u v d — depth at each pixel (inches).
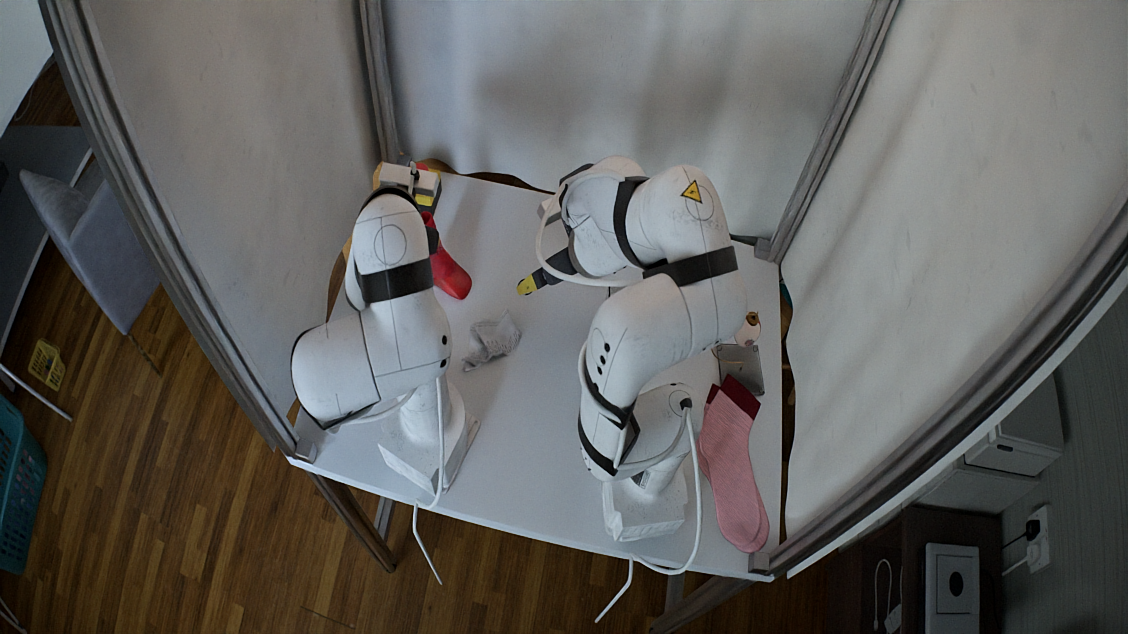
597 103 42.64
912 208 28.02
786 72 36.70
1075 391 43.67
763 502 39.14
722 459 40.10
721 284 23.09
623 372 22.62
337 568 65.24
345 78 37.92
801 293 45.14
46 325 73.09
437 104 45.45
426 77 43.56
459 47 40.11
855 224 34.76
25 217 72.31
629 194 26.51
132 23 15.98
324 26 32.73
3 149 80.10
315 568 64.81
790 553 33.07
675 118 41.78
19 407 65.35
